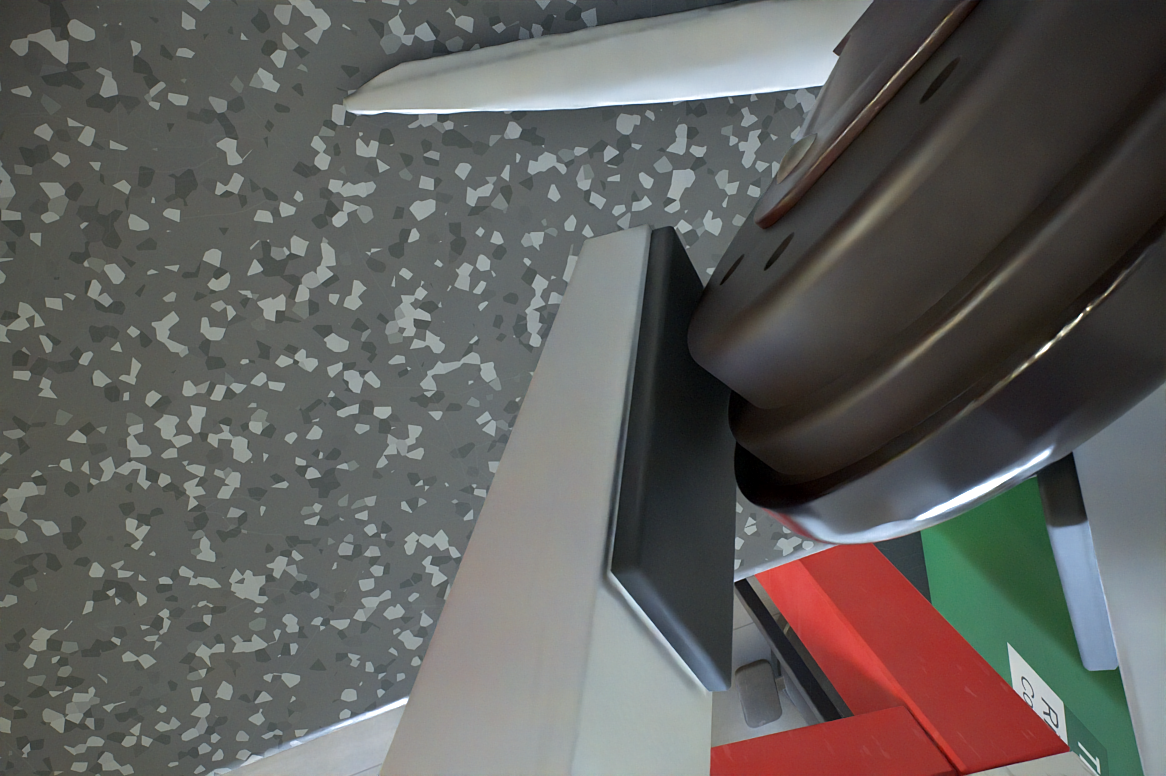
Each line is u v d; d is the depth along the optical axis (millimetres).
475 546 70
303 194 162
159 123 154
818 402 60
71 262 158
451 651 65
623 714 64
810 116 90
